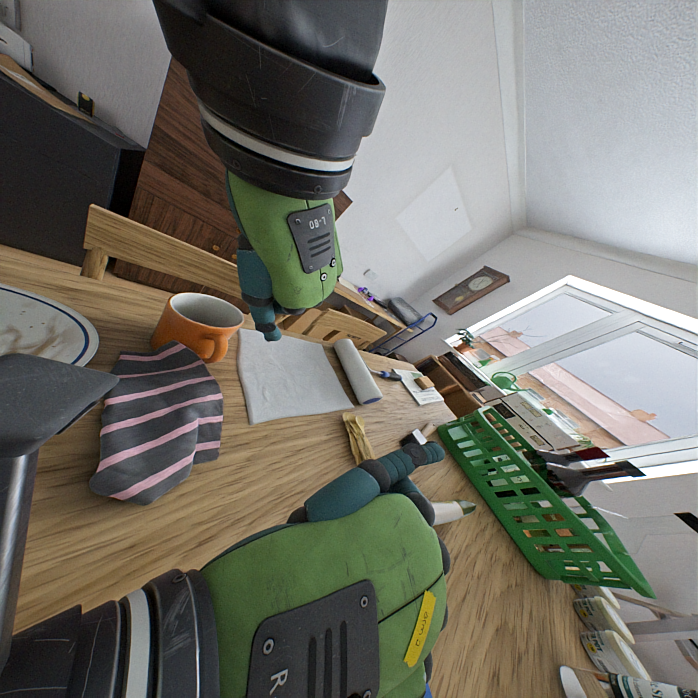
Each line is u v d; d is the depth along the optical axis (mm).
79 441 154
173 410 197
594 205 1304
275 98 52
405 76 938
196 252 420
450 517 252
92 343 193
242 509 183
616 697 216
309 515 86
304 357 436
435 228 1710
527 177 1467
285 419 285
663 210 1076
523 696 209
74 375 53
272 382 322
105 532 132
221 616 56
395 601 69
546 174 1351
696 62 676
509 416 1292
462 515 272
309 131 61
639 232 1252
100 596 115
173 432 181
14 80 571
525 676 225
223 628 55
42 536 118
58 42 667
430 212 1569
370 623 63
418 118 1077
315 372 419
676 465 1124
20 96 562
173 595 55
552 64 908
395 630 66
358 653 59
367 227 1531
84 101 712
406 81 953
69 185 726
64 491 134
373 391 415
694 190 933
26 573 108
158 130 678
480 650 217
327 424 329
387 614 67
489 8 842
